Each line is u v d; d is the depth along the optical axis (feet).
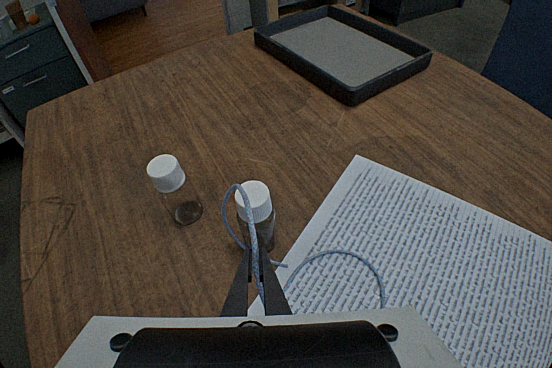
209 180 1.245
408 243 1.006
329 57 1.799
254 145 1.367
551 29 3.281
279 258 1.002
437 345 0.232
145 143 1.422
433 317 0.842
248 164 1.292
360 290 0.915
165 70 1.869
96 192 1.239
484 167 1.202
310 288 0.929
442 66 1.729
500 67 4.277
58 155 1.413
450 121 1.400
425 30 8.099
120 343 0.225
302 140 1.370
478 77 1.643
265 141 1.380
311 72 1.613
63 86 4.832
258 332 0.186
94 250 1.056
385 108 1.487
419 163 1.238
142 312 0.904
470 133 1.340
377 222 1.068
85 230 1.115
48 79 4.607
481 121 1.391
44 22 4.097
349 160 1.272
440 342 0.235
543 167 1.180
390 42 1.858
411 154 1.274
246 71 1.792
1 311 3.522
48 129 1.564
